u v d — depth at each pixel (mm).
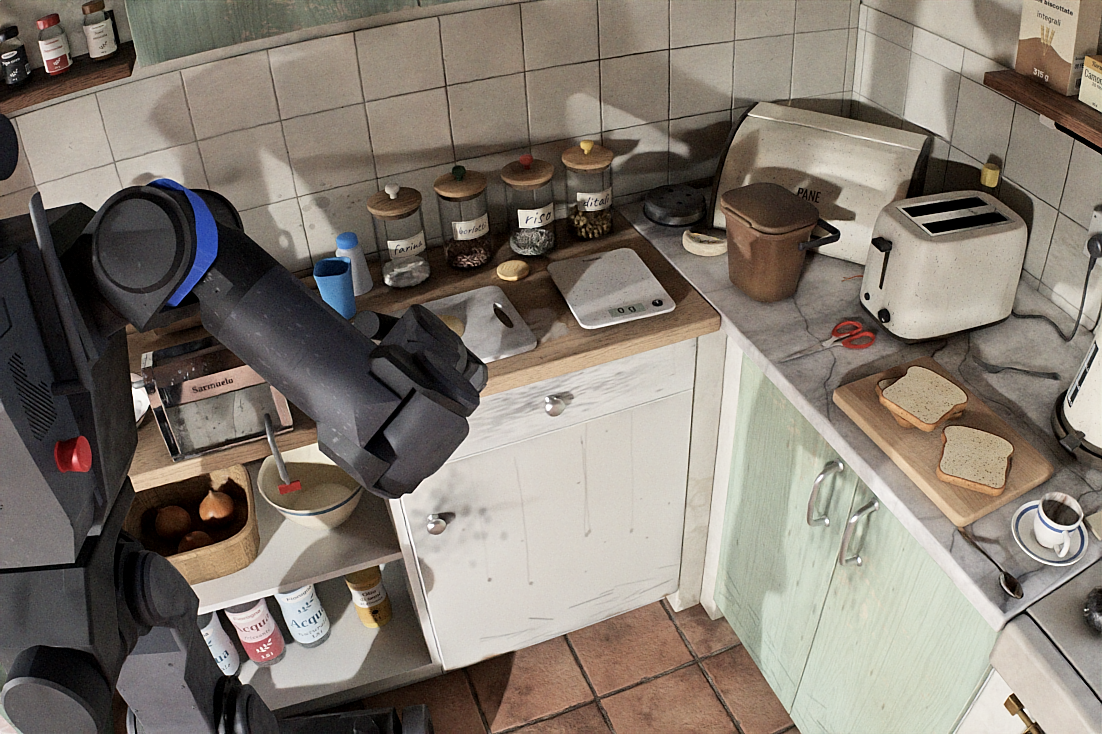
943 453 1097
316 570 1542
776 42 1694
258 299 721
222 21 1040
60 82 1115
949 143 1584
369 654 1805
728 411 1615
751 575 1667
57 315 687
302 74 1398
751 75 1718
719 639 1922
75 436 724
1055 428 1141
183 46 1038
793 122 1645
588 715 1785
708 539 1866
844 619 1347
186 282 698
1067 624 882
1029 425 1169
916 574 1124
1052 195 1358
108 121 1310
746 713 1757
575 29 1531
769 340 1377
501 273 1570
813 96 1803
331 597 1937
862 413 1194
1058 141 1307
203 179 1433
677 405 1574
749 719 1744
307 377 728
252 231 1521
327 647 1822
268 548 1588
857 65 1786
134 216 658
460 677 1881
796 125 1640
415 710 1617
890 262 1313
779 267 1410
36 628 736
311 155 1485
